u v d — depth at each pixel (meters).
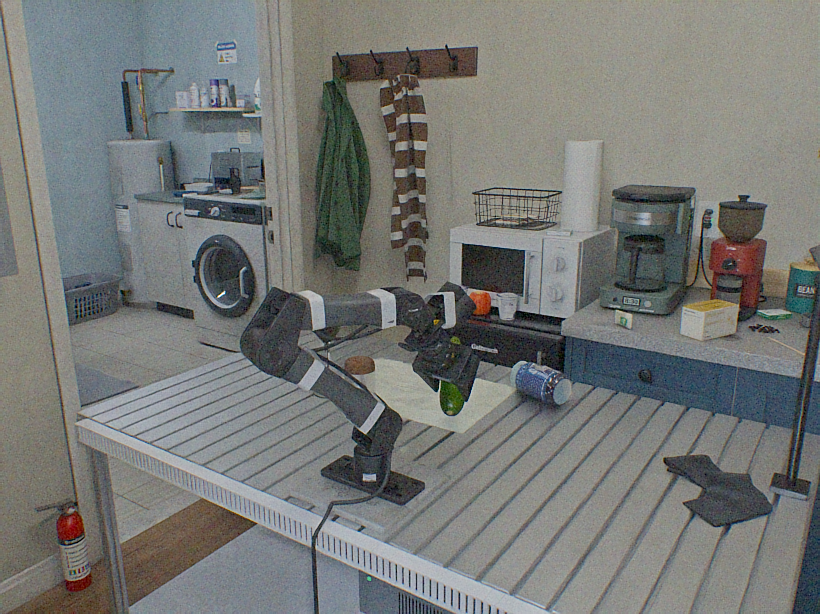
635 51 2.176
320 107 2.905
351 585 1.847
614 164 2.294
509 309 2.097
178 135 5.401
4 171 1.896
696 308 1.698
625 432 1.461
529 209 2.504
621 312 1.803
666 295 1.896
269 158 2.812
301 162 2.859
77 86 5.050
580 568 1.027
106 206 5.381
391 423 1.194
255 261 4.003
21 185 1.939
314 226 2.984
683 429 1.473
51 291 2.039
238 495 1.238
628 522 1.140
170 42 5.211
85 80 5.093
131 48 5.360
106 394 3.665
